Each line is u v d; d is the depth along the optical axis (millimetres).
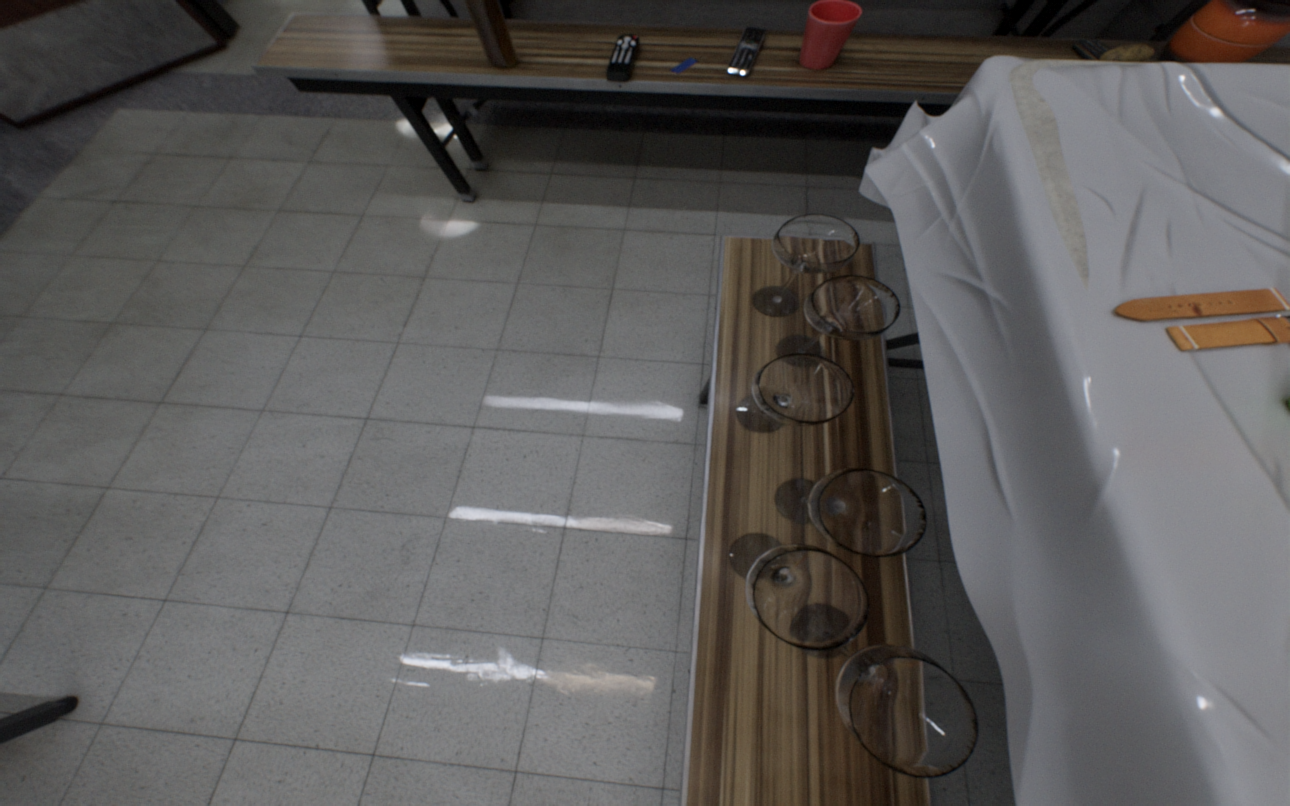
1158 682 200
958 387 371
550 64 850
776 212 1247
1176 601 203
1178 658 195
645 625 838
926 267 430
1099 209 307
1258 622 202
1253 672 193
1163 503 224
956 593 853
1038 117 347
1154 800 201
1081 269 288
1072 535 256
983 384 349
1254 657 196
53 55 1355
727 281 640
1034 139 339
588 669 811
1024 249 313
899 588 476
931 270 424
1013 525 299
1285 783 175
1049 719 264
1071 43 853
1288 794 173
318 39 894
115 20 1379
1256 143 325
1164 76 347
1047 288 288
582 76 834
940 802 729
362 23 914
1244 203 305
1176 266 284
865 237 1207
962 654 812
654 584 867
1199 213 301
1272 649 198
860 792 408
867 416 554
